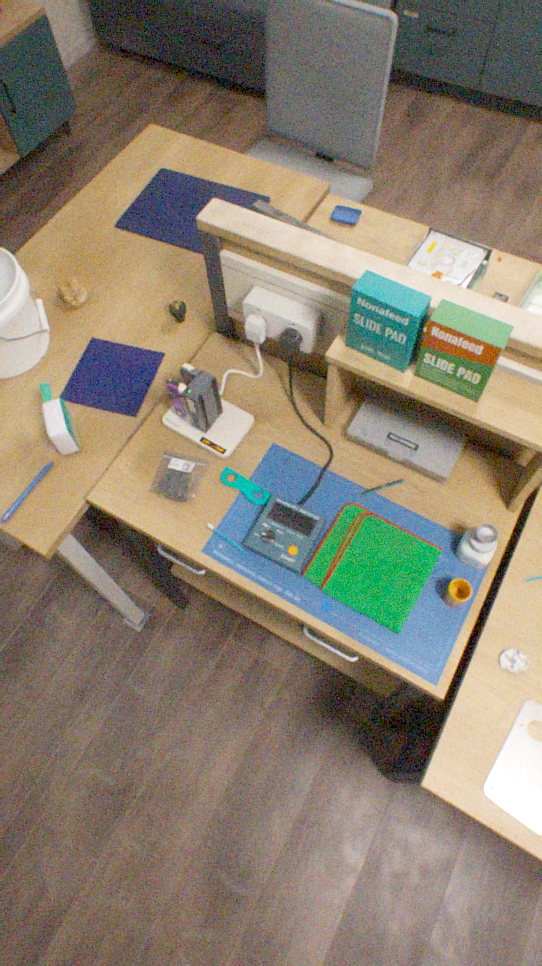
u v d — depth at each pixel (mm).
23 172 2756
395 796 1508
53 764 1576
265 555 981
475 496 1037
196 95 2986
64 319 1326
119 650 1709
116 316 1323
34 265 1411
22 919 1424
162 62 3138
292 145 2765
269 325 1056
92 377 1240
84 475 1136
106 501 1063
